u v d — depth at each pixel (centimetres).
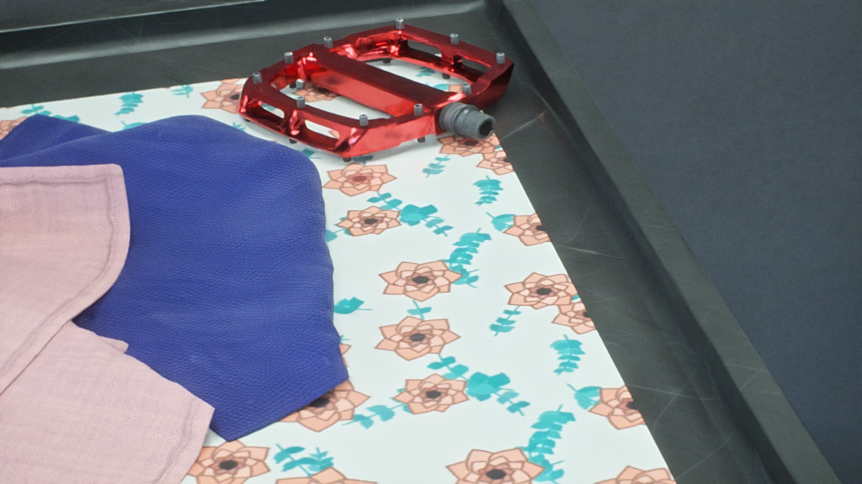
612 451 62.9
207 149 80.0
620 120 107.3
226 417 65.7
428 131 82.0
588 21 103.7
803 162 110.8
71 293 71.8
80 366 67.2
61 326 69.4
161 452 64.1
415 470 62.7
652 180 109.7
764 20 105.4
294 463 63.5
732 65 106.6
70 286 72.4
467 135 81.5
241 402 66.4
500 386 66.6
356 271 73.8
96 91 89.4
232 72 90.3
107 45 93.0
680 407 64.9
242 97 85.0
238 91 88.3
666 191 110.3
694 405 65.0
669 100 107.1
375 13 94.4
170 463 63.6
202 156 79.7
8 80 91.1
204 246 74.9
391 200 78.5
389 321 70.6
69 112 87.5
